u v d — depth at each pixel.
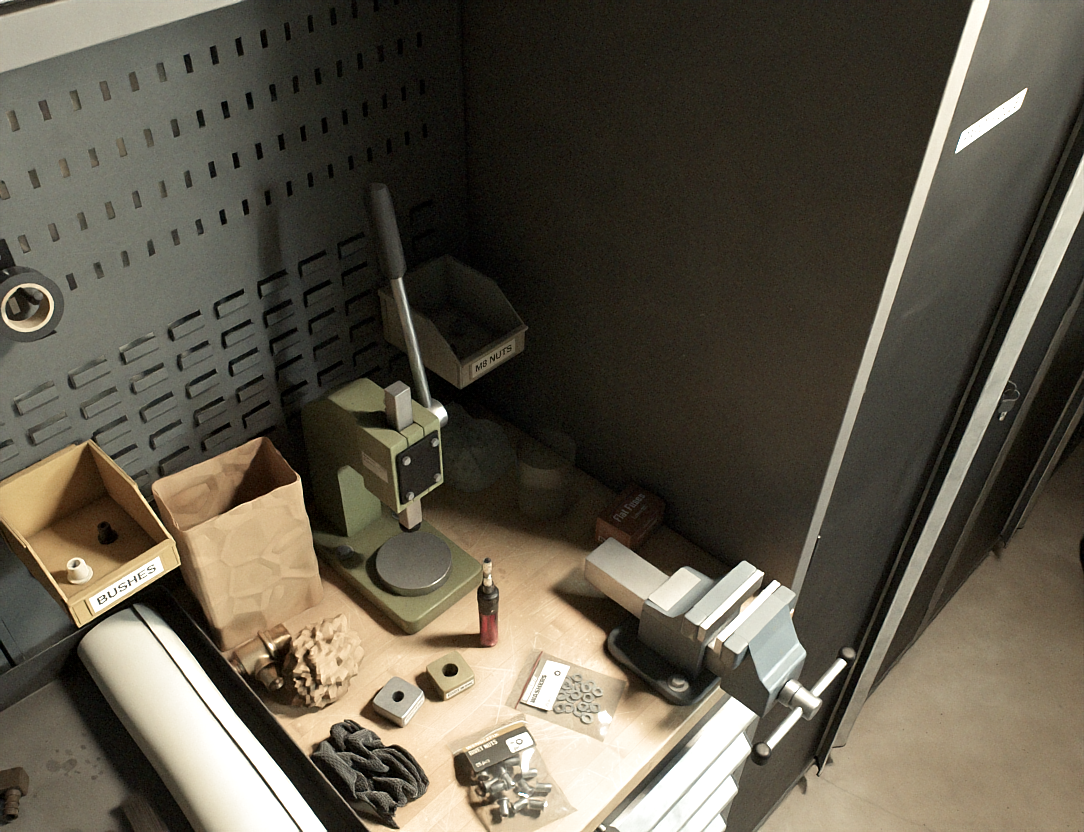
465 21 1.049
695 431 1.113
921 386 1.113
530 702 1.046
